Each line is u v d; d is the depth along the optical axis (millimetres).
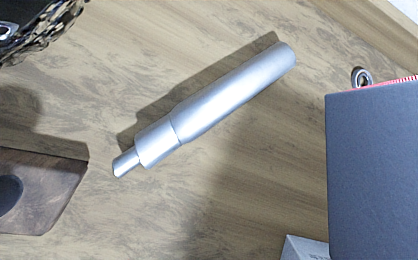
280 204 175
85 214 125
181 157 153
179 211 145
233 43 193
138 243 132
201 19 185
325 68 233
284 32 221
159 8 172
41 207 106
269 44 209
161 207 141
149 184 141
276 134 189
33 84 129
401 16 209
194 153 157
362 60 262
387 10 201
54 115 130
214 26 189
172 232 140
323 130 212
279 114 195
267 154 181
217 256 148
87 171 130
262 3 218
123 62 152
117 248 127
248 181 169
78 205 124
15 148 119
